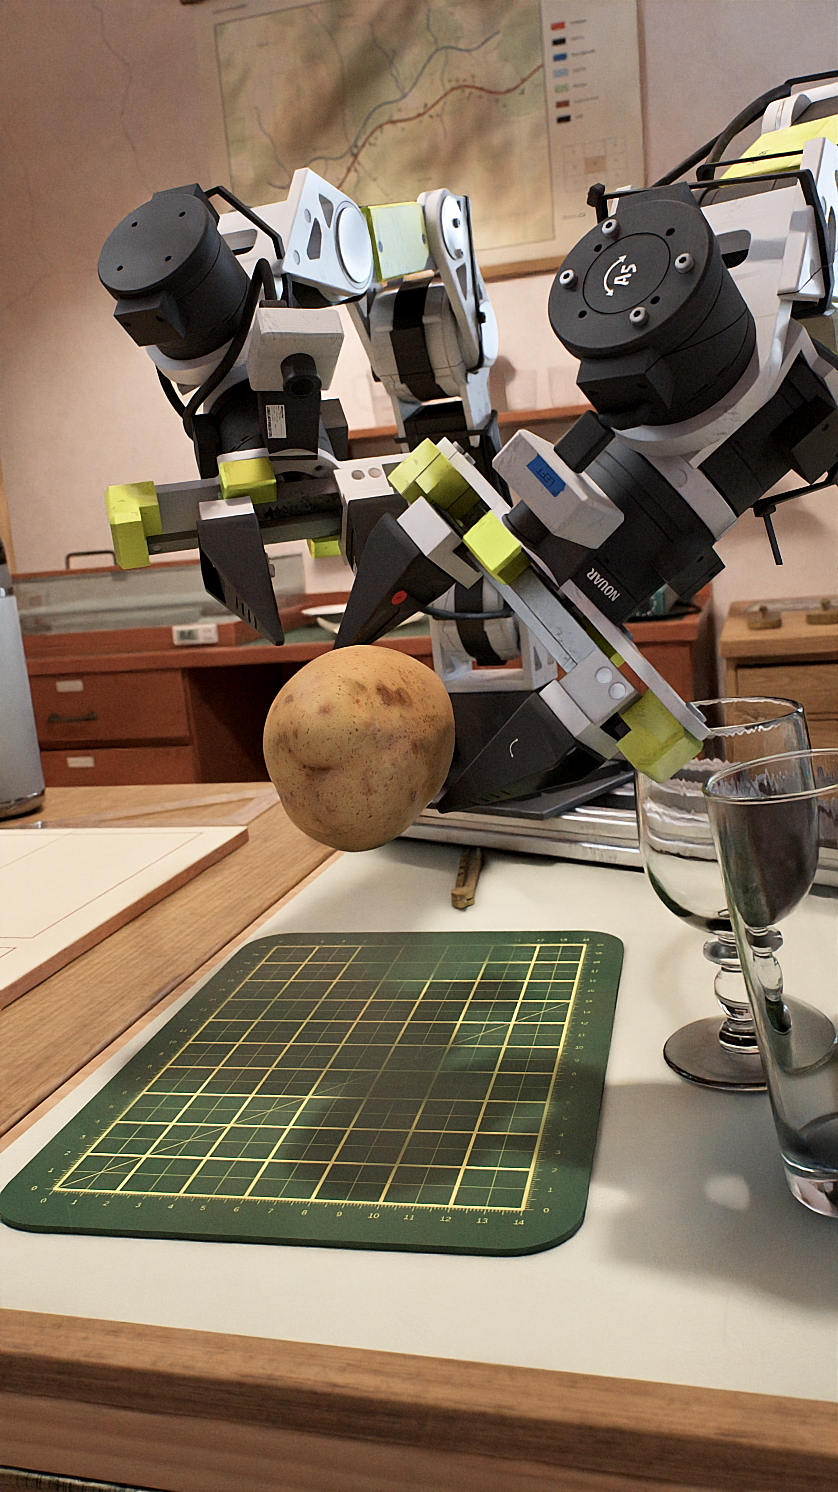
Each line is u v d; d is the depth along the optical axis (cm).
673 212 38.2
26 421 325.2
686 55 265.1
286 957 67.9
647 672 43.3
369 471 55.4
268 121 291.4
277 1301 38.2
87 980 67.8
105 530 325.5
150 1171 46.2
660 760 43.6
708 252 36.8
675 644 232.4
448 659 93.1
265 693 303.9
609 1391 31.2
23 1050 59.1
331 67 285.0
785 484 277.7
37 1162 47.6
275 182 293.9
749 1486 29.5
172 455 316.0
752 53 261.7
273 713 45.2
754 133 264.7
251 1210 42.9
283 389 51.6
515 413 270.9
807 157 41.3
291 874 85.1
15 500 330.9
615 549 44.1
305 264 57.5
